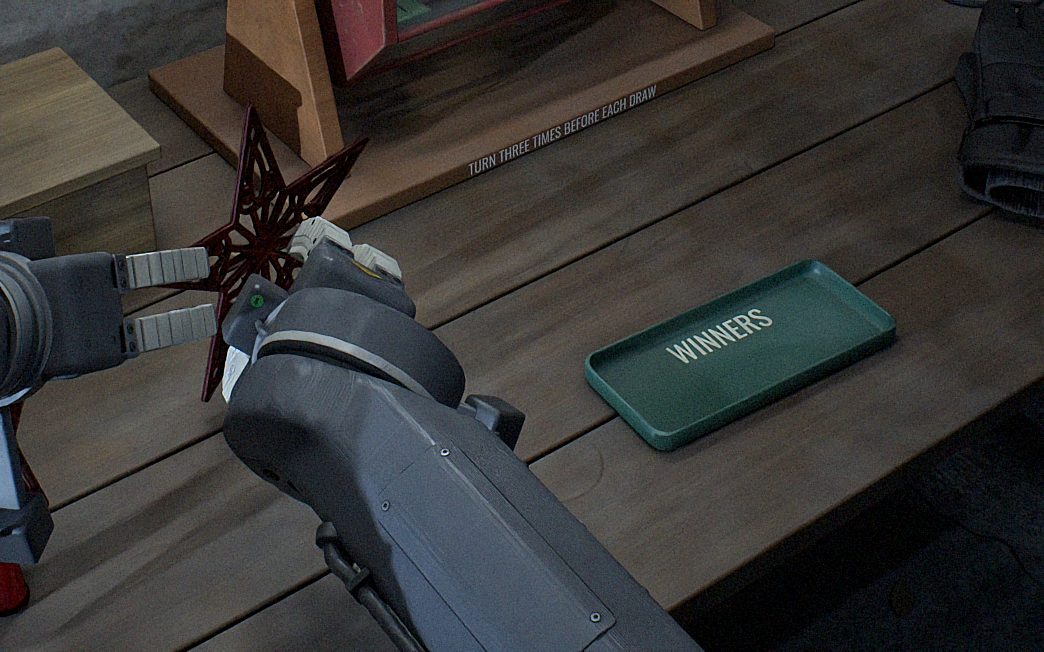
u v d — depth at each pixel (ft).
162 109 4.728
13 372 2.534
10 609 3.223
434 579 2.104
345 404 2.320
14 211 3.817
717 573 3.282
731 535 3.363
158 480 3.522
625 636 1.971
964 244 4.139
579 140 4.556
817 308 3.926
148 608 3.238
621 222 4.242
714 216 4.256
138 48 5.130
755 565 3.331
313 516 3.429
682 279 4.047
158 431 3.645
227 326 2.777
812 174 4.401
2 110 4.122
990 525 6.635
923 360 3.787
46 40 4.936
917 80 4.776
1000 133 4.264
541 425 3.637
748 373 3.743
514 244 4.175
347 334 2.385
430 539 2.132
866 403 3.674
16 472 2.642
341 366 2.373
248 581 3.289
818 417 3.640
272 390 2.354
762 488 3.469
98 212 3.972
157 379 3.785
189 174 4.458
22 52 4.905
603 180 4.397
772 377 3.730
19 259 2.634
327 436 2.297
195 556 3.345
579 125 4.578
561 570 2.049
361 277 2.759
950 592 6.350
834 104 4.680
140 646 3.162
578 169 4.441
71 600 3.258
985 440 7.018
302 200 3.705
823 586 6.390
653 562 3.309
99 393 3.750
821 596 6.348
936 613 6.272
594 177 4.409
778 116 4.635
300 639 3.169
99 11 5.003
